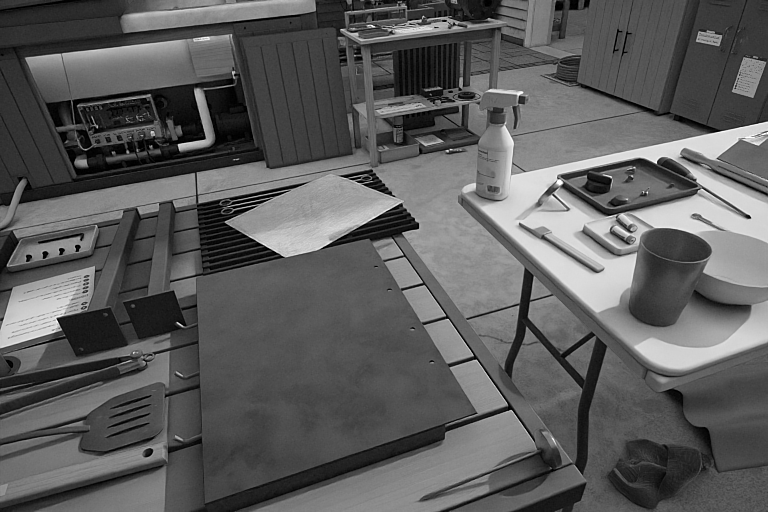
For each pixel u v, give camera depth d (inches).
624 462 51.00
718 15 115.14
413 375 25.17
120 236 38.39
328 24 246.67
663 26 128.70
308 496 21.42
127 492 22.05
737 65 113.57
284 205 42.91
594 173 41.21
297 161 123.16
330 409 23.68
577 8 295.99
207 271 35.23
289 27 113.26
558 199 39.17
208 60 114.93
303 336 28.05
